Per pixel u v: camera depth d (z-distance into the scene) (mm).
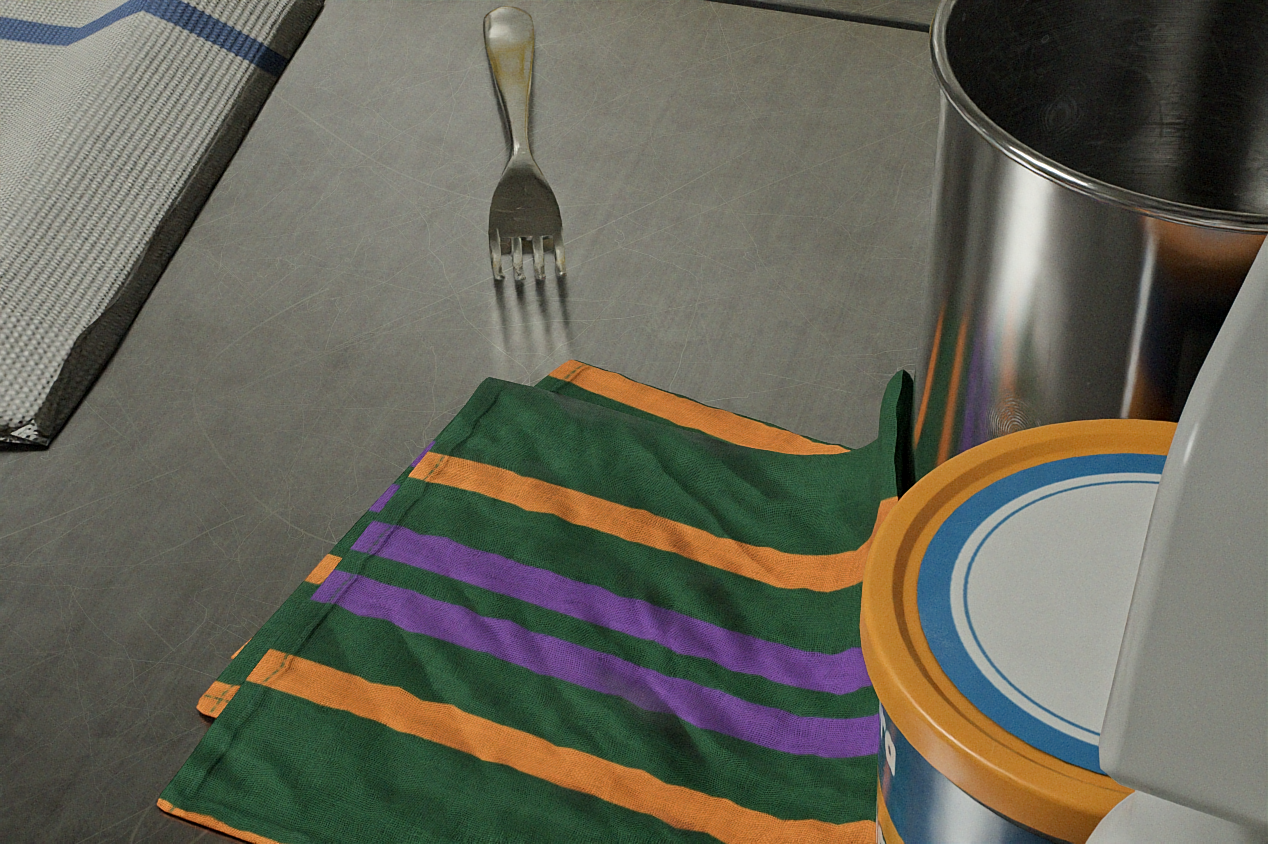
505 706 589
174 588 627
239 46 821
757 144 790
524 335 711
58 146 756
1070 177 482
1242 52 586
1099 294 496
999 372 526
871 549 442
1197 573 231
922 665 421
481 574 625
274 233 751
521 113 785
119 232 738
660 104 809
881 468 595
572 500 648
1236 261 480
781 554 630
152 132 775
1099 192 479
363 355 703
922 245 747
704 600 618
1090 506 453
